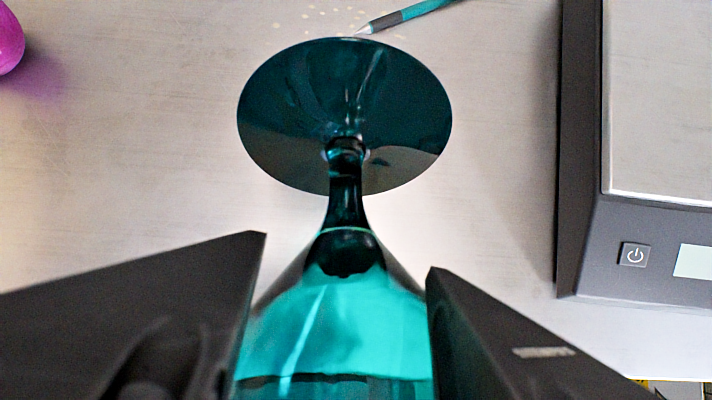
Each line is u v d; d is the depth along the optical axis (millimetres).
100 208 378
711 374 397
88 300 60
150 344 57
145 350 56
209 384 50
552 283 400
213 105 402
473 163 413
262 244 95
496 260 399
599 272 361
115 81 398
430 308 102
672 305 369
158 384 54
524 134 422
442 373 90
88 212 377
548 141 423
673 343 399
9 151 380
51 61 396
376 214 397
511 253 401
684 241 359
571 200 382
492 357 72
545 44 440
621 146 346
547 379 70
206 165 392
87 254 371
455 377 84
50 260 368
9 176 376
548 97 430
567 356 79
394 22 421
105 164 385
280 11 422
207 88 404
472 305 90
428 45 429
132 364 53
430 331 99
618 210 352
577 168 379
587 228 356
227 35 414
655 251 359
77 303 59
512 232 405
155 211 381
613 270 361
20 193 375
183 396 52
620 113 350
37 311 55
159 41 408
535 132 423
